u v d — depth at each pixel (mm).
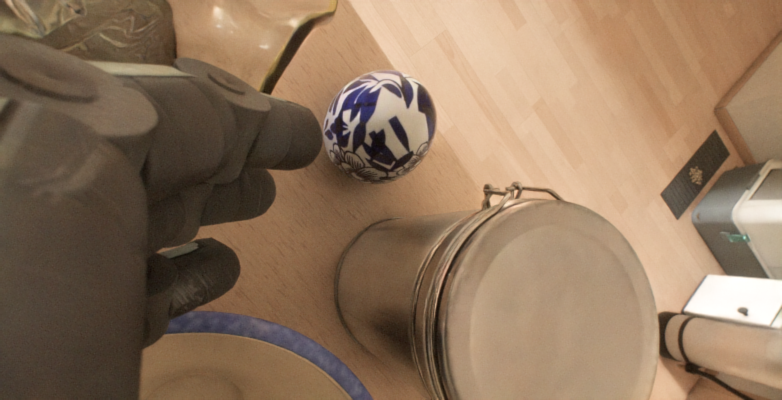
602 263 150
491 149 1351
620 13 1618
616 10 1611
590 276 148
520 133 1401
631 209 1575
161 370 146
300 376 137
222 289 86
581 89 1520
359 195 267
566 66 1499
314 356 120
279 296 243
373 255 209
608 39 1586
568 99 1493
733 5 1885
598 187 1520
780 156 1734
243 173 80
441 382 128
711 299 1579
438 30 1302
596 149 1529
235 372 161
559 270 143
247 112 55
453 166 297
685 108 1727
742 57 1887
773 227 1470
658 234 1619
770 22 1981
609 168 1547
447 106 1296
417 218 216
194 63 57
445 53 1306
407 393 270
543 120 1443
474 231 137
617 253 152
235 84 59
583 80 1526
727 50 1851
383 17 1230
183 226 68
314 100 260
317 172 257
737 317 1461
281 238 246
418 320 141
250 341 123
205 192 70
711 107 1788
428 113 191
